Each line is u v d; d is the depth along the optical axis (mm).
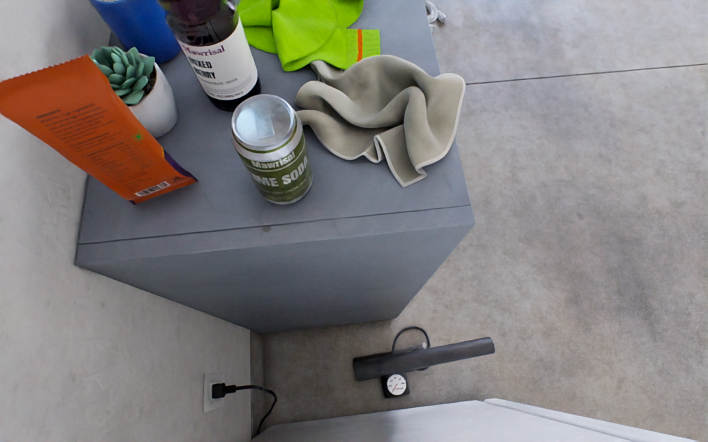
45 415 357
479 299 1300
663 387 1207
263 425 1141
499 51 1685
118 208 432
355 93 482
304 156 371
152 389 549
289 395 1190
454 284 1317
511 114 1568
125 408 481
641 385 1209
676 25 1749
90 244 417
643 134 1539
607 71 1651
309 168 404
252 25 518
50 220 388
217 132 469
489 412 885
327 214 432
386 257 520
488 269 1337
